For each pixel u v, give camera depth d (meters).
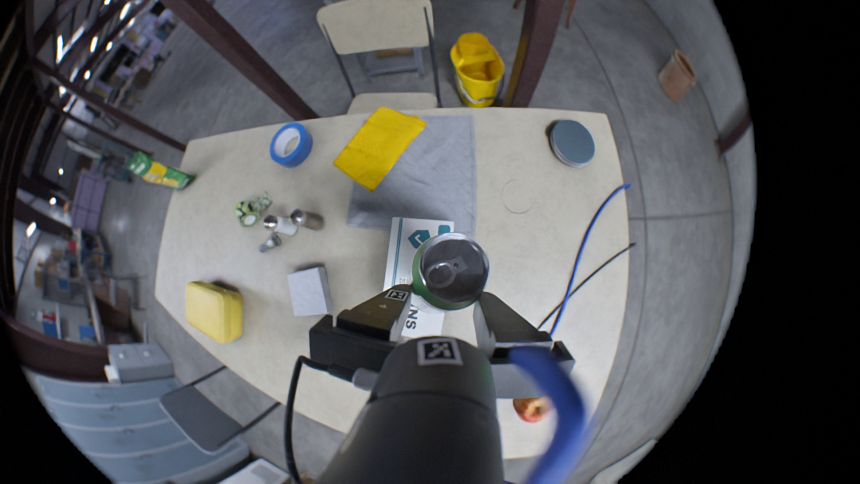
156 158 2.866
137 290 2.083
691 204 0.416
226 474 0.557
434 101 0.802
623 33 0.871
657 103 0.674
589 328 0.223
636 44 0.799
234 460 0.710
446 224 0.294
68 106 9.371
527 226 0.332
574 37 1.065
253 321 0.461
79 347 0.660
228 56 0.813
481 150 0.405
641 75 0.763
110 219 3.711
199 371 1.295
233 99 2.255
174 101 3.393
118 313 1.854
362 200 0.462
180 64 4.454
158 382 1.116
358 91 1.565
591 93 0.936
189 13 0.560
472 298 0.135
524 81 0.723
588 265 0.264
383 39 0.664
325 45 1.932
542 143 0.362
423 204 0.414
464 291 0.141
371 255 0.419
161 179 0.648
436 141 0.444
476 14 1.438
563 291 0.271
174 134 2.772
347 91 1.604
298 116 1.293
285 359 0.402
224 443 0.320
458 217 0.383
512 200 0.356
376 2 0.549
